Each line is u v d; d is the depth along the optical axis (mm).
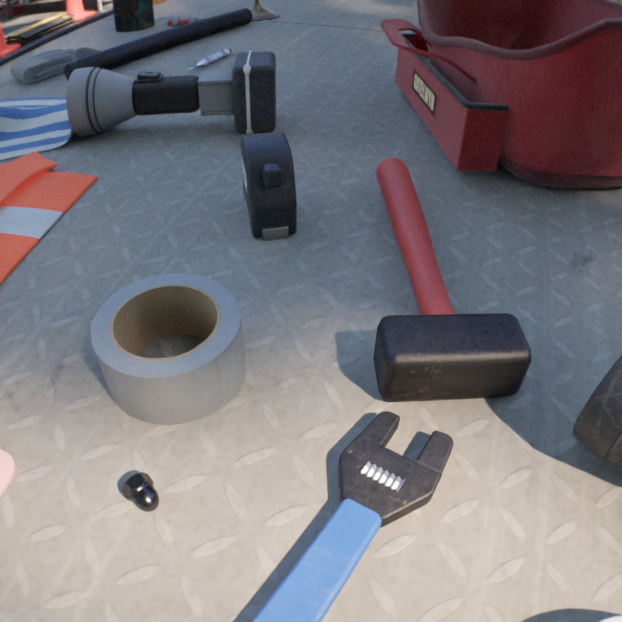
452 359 340
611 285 472
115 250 489
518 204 571
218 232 513
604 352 407
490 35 812
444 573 278
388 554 287
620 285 472
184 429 346
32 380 369
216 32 1080
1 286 447
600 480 321
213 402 351
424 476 311
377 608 263
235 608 260
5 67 987
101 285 451
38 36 5073
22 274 460
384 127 708
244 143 485
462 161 587
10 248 483
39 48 1083
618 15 623
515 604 263
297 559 283
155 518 297
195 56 953
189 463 327
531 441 345
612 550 283
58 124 704
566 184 586
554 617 255
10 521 285
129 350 381
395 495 301
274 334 413
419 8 672
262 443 340
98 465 321
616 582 267
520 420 358
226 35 1073
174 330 406
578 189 607
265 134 499
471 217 546
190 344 403
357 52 981
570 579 272
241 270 470
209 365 329
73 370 378
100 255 483
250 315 428
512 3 777
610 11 642
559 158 550
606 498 310
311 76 862
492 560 283
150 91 644
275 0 1383
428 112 670
